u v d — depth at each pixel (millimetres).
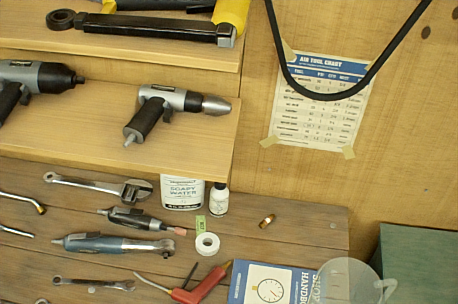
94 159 890
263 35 924
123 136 932
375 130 1050
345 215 1217
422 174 1124
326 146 1104
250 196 1245
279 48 887
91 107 989
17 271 1037
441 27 851
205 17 790
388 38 887
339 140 1085
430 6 826
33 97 1003
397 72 937
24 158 1288
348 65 943
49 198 1196
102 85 1044
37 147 896
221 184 1122
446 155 1071
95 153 894
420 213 1224
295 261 1110
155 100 957
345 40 905
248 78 1001
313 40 916
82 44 713
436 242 1174
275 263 1103
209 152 915
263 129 1095
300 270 1073
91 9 793
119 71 1033
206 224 1172
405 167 1116
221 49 722
